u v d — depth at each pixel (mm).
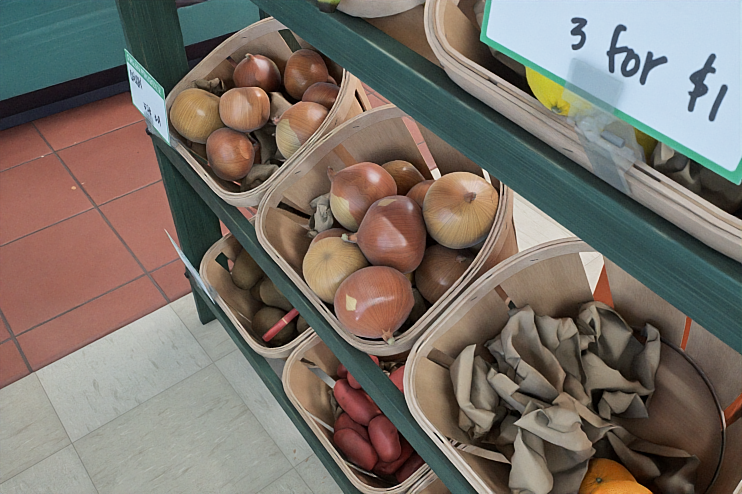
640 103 267
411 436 720
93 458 1251
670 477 714
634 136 367
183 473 1231
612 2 260
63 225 1706
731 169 246
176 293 1541
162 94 906
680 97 252
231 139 1002
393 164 932
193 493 1203
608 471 677
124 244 1659
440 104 436
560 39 287
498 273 723
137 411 1325
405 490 992
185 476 1227
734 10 224
